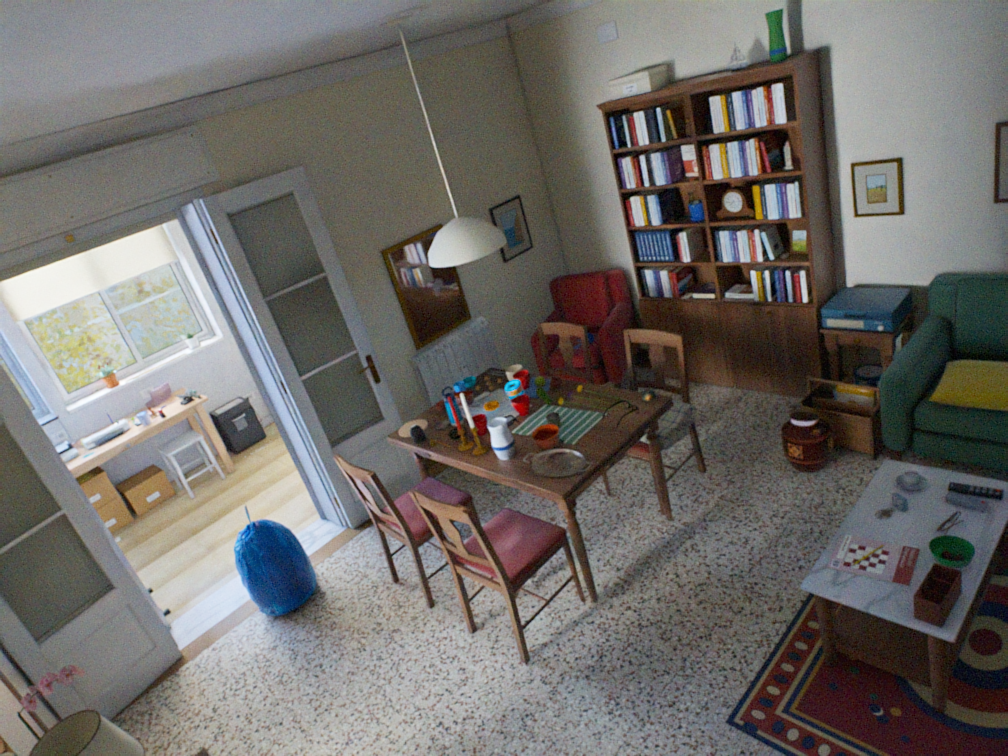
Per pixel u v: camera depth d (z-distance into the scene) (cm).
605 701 283.8
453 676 318.9
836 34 356.9
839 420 375.6
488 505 437.5
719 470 402.1
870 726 243.2
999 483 270.2
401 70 446.3
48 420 526.5
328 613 385.9
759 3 375.8
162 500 579.6
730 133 392.0
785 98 364.7
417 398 488.9
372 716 311.2
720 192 434.7
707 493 386.3
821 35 362.0
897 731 239.0
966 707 239.6
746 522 356.1
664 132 423.9
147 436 543.4
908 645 250.9
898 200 372.2
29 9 119.0
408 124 455.1
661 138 432.0
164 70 234.9
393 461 464.8
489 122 502.6
